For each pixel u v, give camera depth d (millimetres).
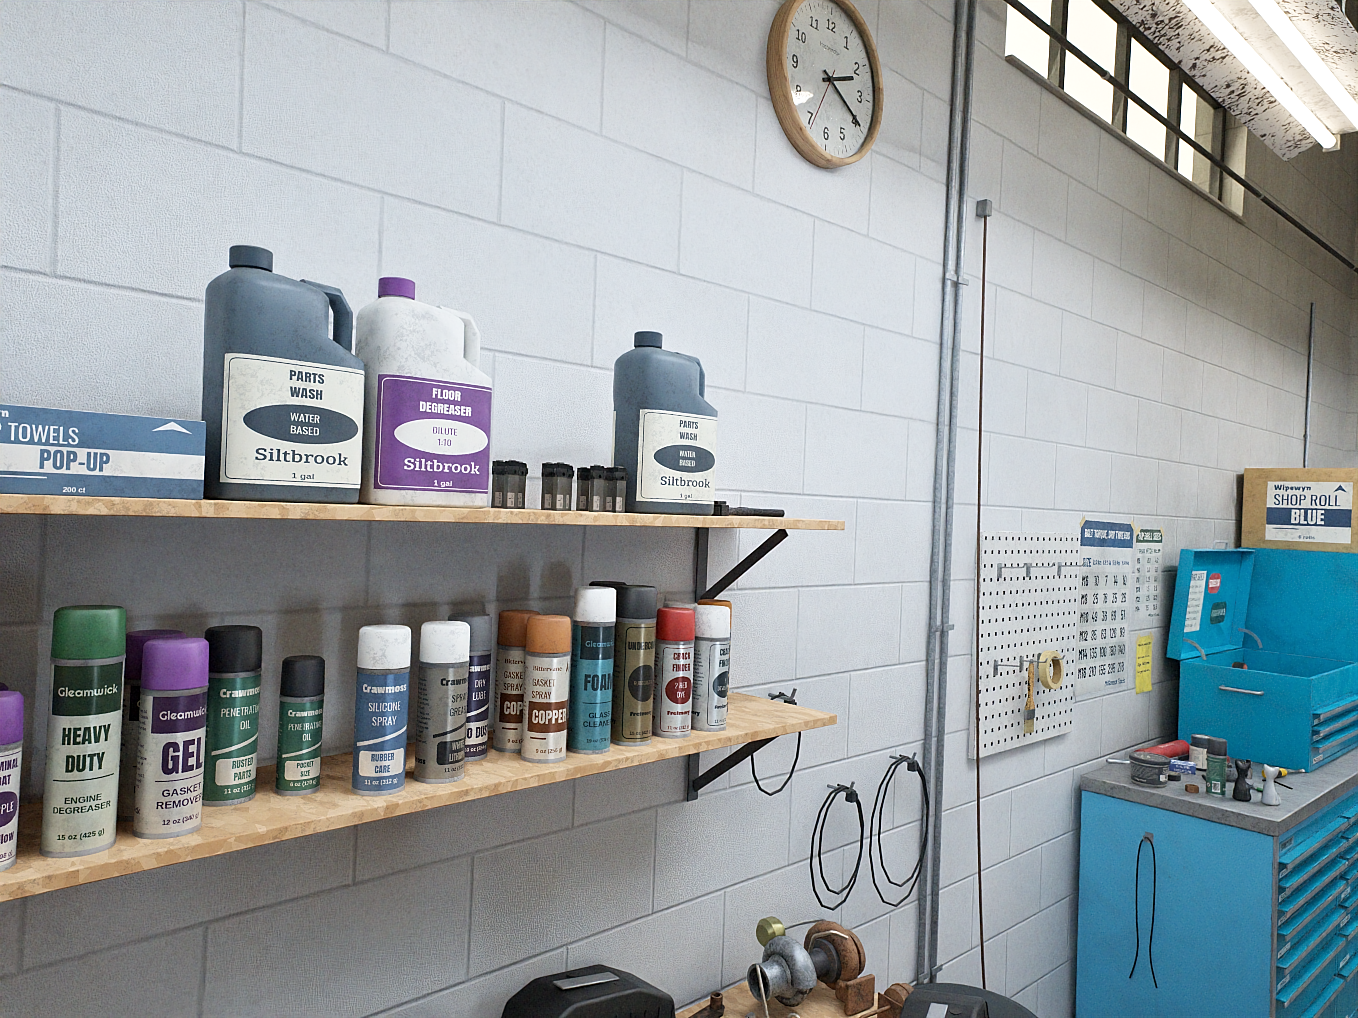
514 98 1618
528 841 1680
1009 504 2829
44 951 1194
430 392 1260
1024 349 2864
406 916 1523
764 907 2118
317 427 1160
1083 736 3213
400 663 1244
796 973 1866
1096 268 3181
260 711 1359
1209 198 3820
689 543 1929
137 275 1239
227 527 1321
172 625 1278
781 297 2102
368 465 1248
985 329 2706
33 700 1176
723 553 1998
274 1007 1387
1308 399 4843
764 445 2078
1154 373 3541
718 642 1654
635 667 1531
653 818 1882
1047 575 2963
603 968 1724
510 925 1659
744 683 2054
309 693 1226
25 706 1171
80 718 1003
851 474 2296
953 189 2532
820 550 2222
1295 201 4627
